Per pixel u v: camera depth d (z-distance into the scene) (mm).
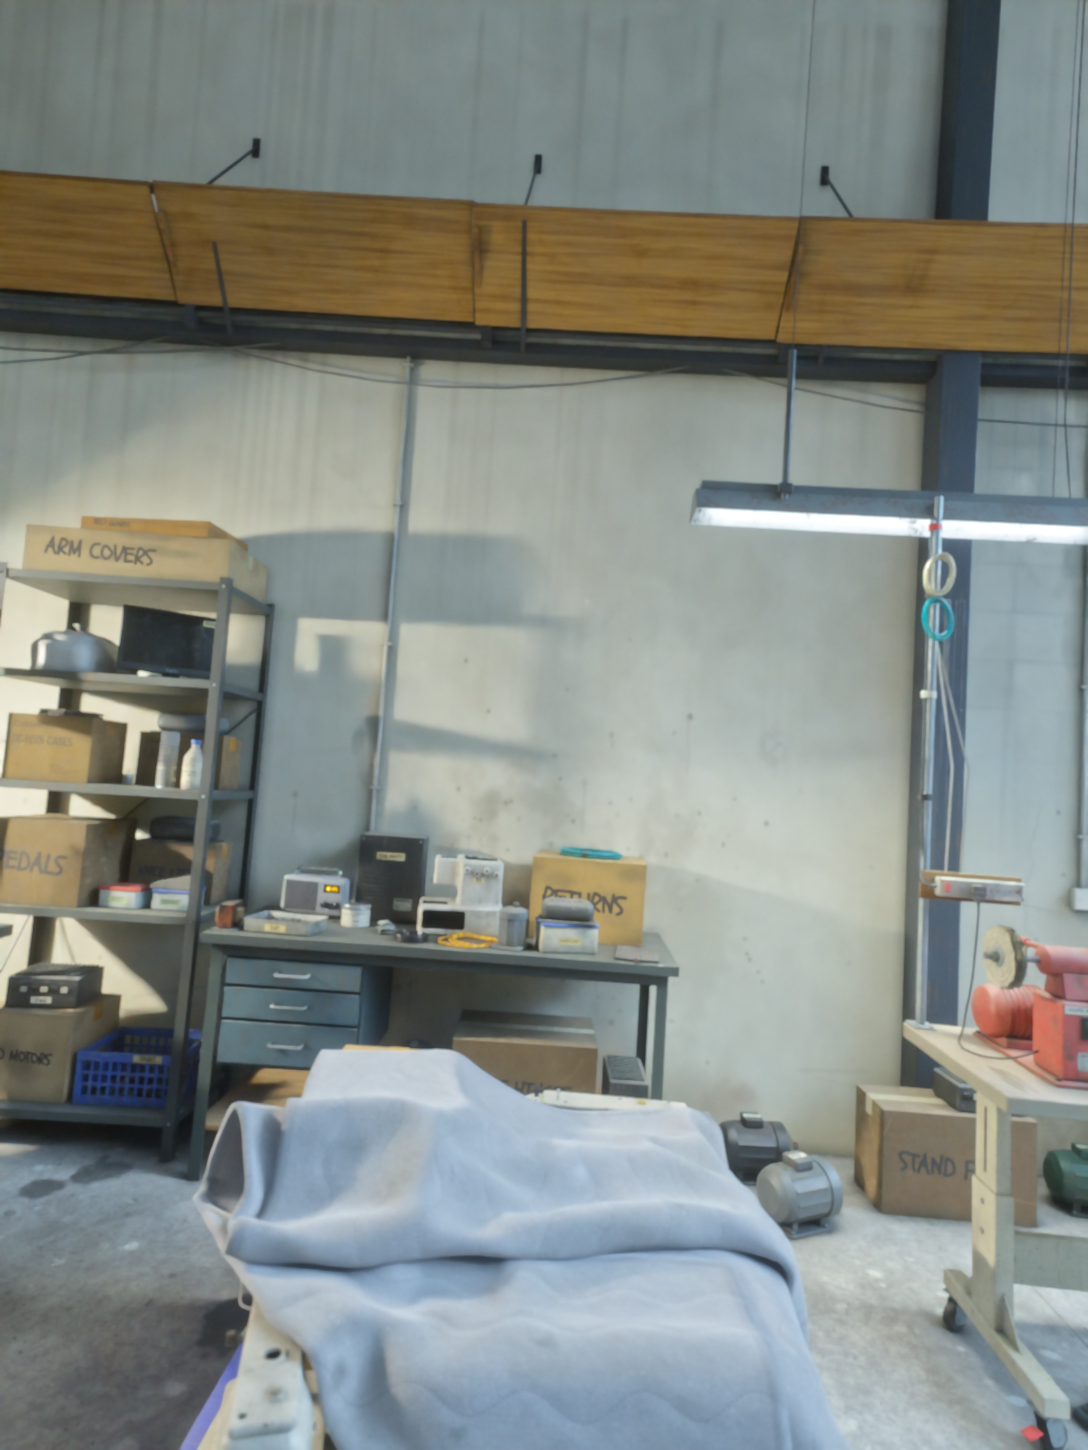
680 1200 1593
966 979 3276
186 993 2870
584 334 3359
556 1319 1313
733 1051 3277
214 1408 1601
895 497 2491
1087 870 3295
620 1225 1502
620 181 3547
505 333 3372
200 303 3380
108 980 3357
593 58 3588
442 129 3582
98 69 3637
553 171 3557
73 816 3218
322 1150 1592
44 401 3538
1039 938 3281
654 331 3322
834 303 3222
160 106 3619
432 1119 1648
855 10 3573
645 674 3393
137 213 3198
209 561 3020
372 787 3363
